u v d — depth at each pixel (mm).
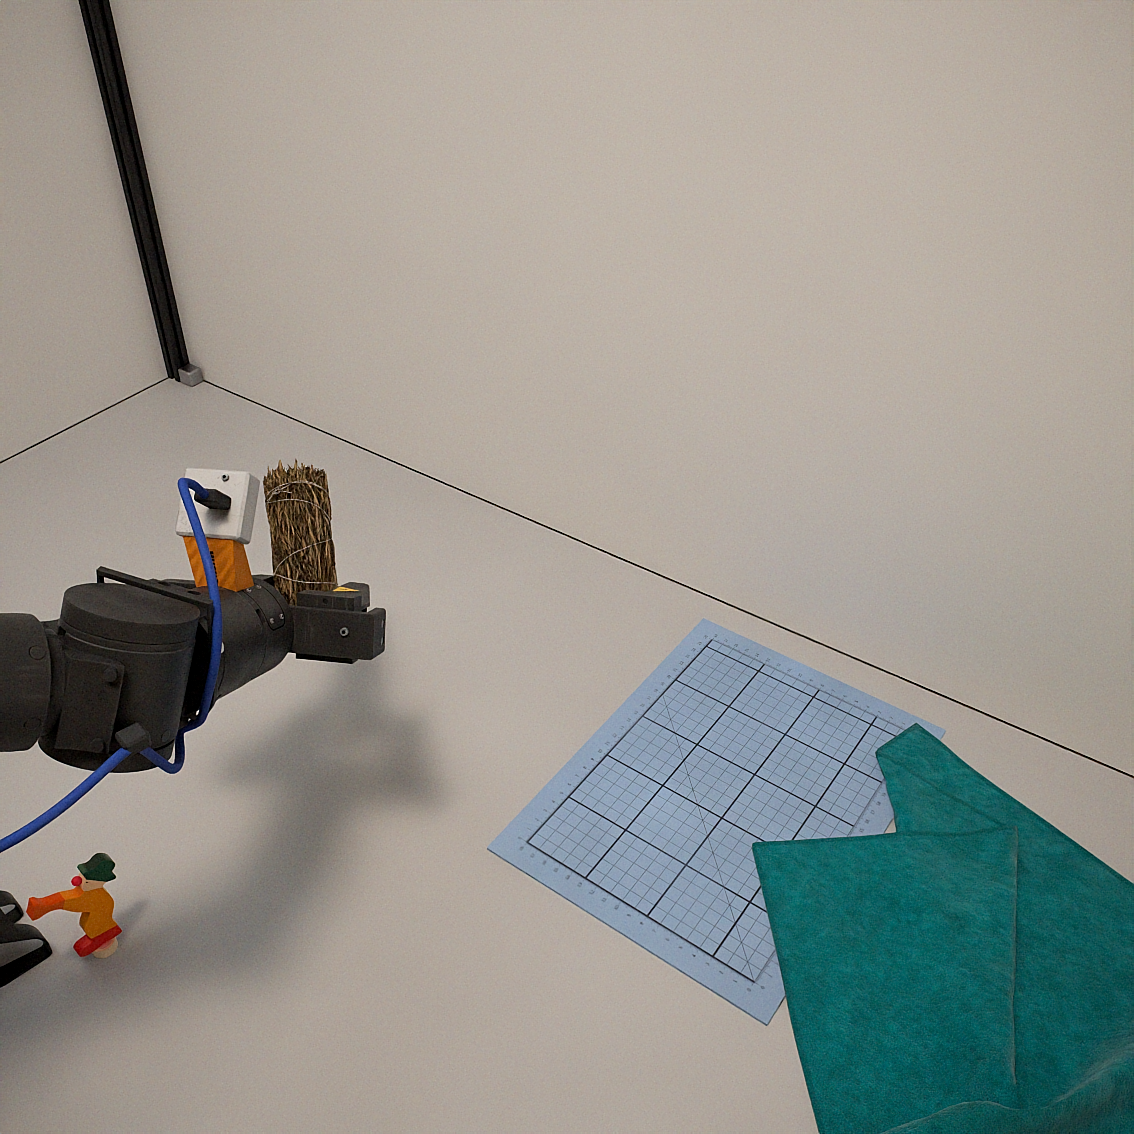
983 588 825
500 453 1050
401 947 713
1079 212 653
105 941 701
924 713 884
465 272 954
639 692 892
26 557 1014
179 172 1102
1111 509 737
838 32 677
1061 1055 664
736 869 762
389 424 1121
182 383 1264
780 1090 646
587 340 917
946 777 829
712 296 826
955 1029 667
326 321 1093
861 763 838
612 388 929
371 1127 625
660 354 882
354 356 1097
